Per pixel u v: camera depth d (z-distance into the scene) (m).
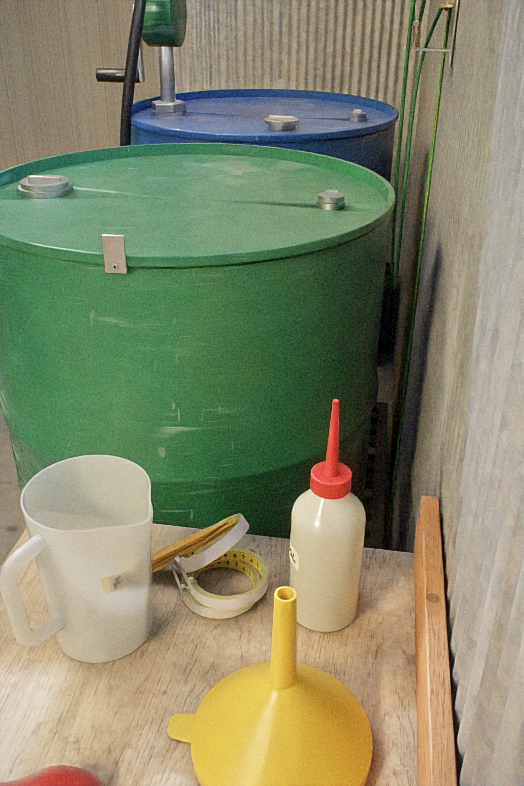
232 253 0.806
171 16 1.502
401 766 0.616
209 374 0.876
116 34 2.639
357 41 2.474
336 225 0.952
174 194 1.075
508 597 0.429
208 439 0.920
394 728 0.646
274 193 1.083
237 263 0.812
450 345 0.847
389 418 2.503
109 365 0.875
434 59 1.764
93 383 0.895
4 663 0.704
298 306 0.876
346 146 1.424
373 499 1.864
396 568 0.817
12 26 2.683
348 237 0.877
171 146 1.291
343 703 0.624
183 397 0.887
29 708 0.662
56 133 2.845
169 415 0.899
